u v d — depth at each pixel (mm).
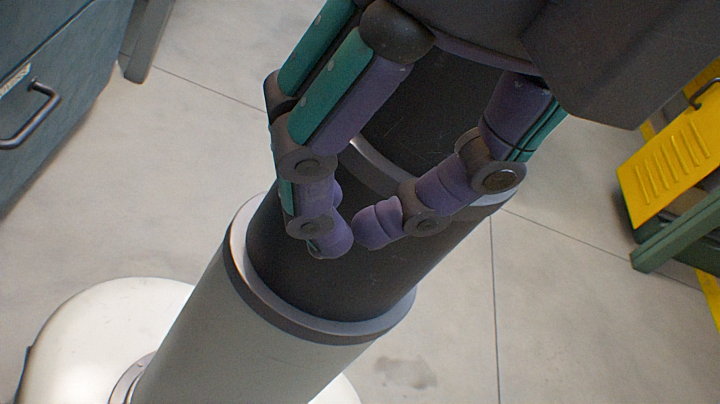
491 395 1261
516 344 1391
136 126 1366
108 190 1215
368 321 471
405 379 1200
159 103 1448
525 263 1608
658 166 1823
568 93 90
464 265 1503
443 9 99
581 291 1626
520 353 1377
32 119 794
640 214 1802
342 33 120
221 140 1449
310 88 119
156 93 1467
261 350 478
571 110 90
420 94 336
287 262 432
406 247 395
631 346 1555
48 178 1176
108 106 1372
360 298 437
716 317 1808
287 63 131
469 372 1279
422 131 345
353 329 459
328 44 122
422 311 1341
